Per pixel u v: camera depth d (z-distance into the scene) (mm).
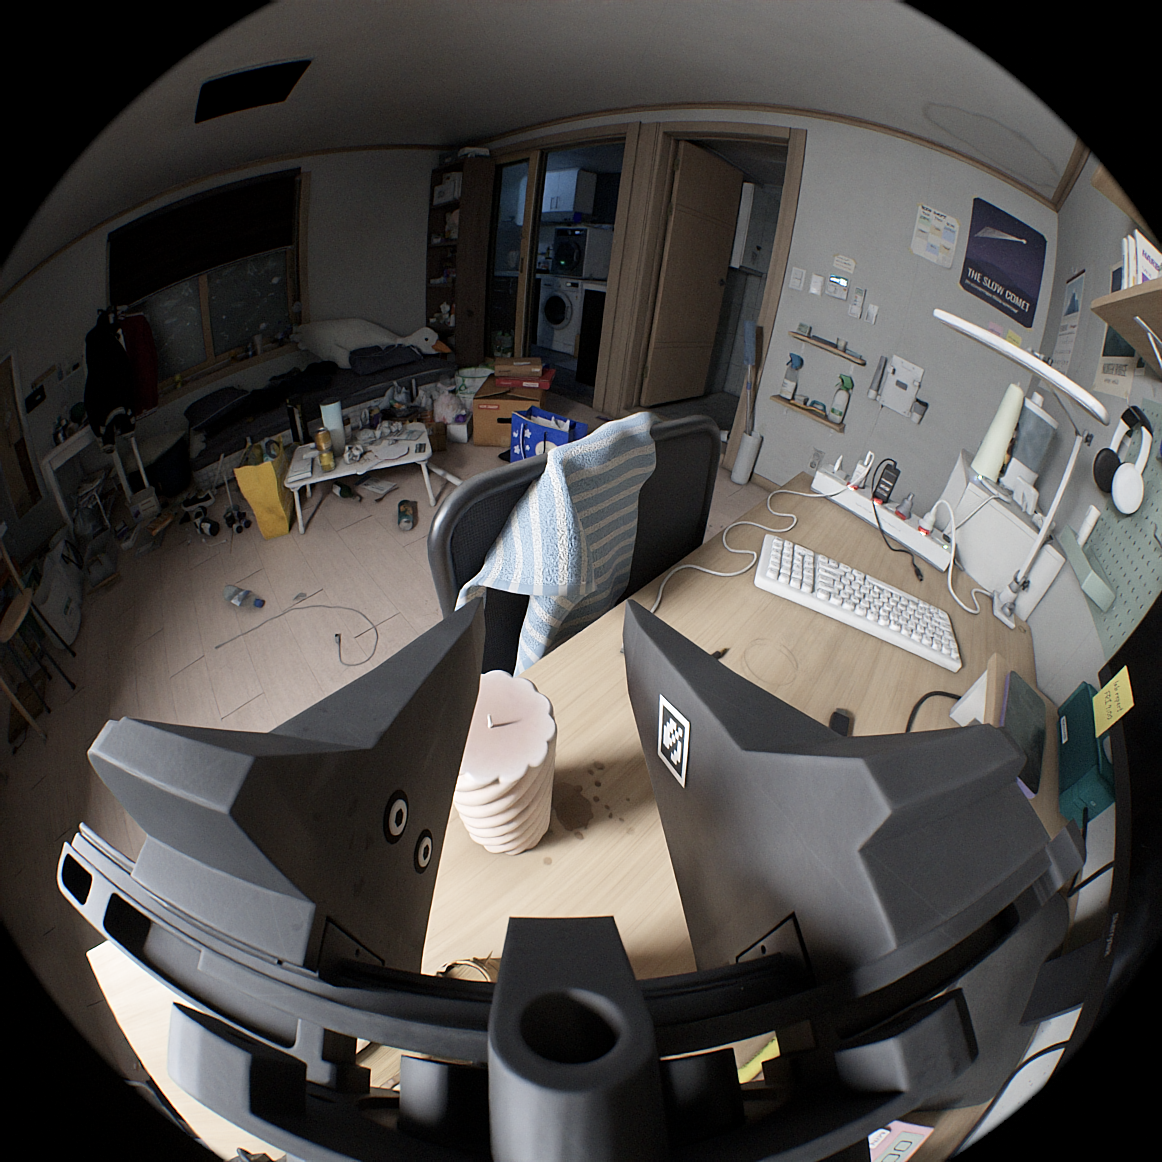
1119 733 122
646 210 1875
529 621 448
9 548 936
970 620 555
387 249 2641
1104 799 140
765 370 2016
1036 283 703
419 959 55
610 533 488
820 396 1876
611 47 689
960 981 110
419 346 2876
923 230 1000
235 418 2001
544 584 381
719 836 56
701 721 62
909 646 482
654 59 766
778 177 2052
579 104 1426
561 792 335
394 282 2909
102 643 1035
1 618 749
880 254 1240
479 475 360
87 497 1334
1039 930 108
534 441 1714
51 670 818
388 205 2338
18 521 955
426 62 694
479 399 2184
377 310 2976
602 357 2685
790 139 1094
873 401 1684
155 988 93
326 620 1353
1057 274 545
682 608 506
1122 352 223
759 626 497
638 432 459
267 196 1515
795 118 981
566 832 310
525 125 1835
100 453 1608
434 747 69
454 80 959
